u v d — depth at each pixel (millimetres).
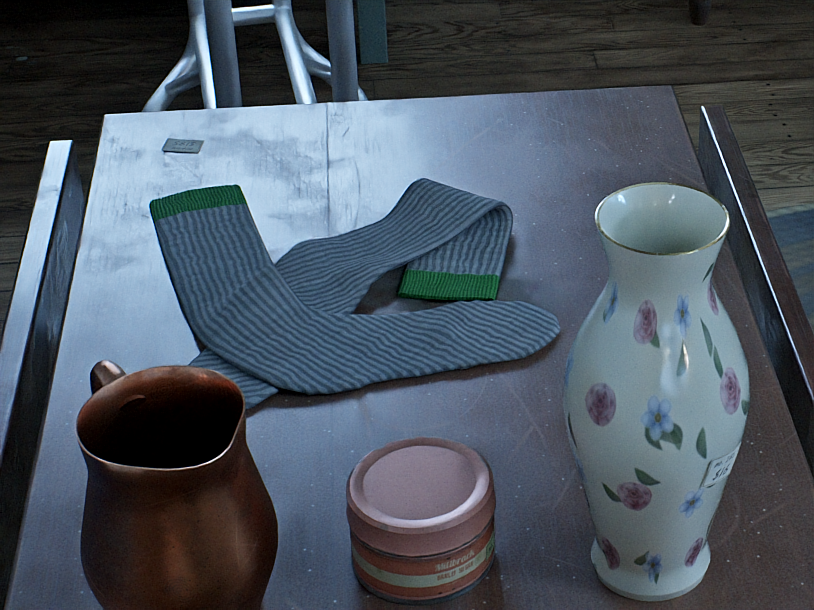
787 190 2640
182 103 2780
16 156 2624
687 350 813
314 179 1219
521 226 1181
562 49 2994
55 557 900
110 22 3004
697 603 893
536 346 1062
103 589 819
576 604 888
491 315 1082
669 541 868
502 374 1044
